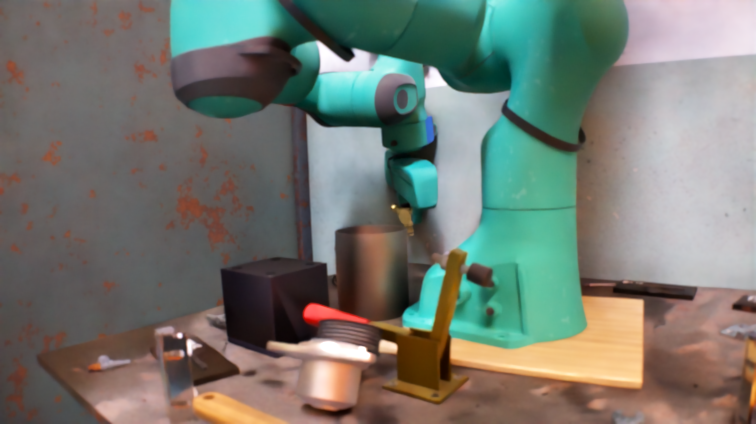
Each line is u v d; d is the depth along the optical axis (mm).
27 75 664
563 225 494
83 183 750
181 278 912
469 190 925
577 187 797
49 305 701
